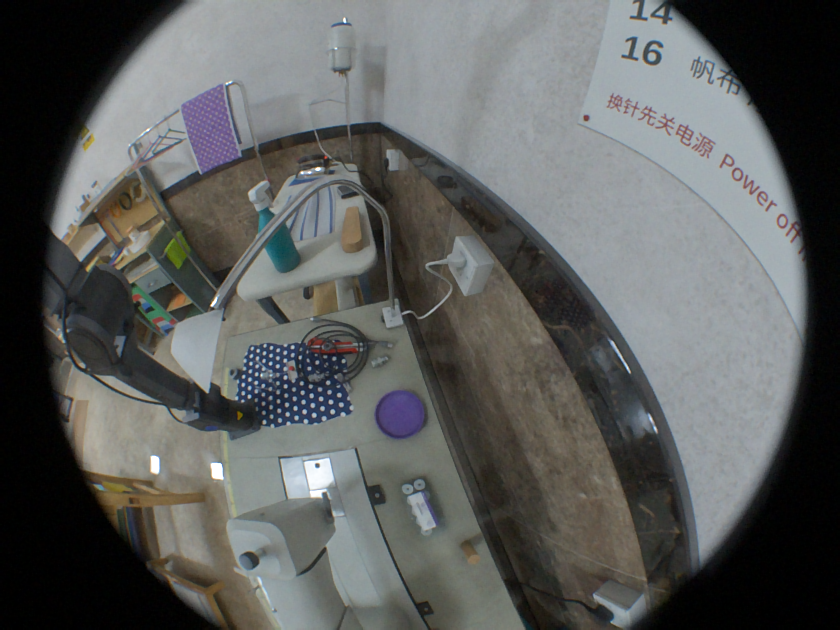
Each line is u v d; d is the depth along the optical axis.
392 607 0.117
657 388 0.116
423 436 0.367
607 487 0.141
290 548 0.087
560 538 0.201
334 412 0.377
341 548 0.201
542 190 0.226
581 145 0.147
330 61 0.503
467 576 0.176
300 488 0.265
